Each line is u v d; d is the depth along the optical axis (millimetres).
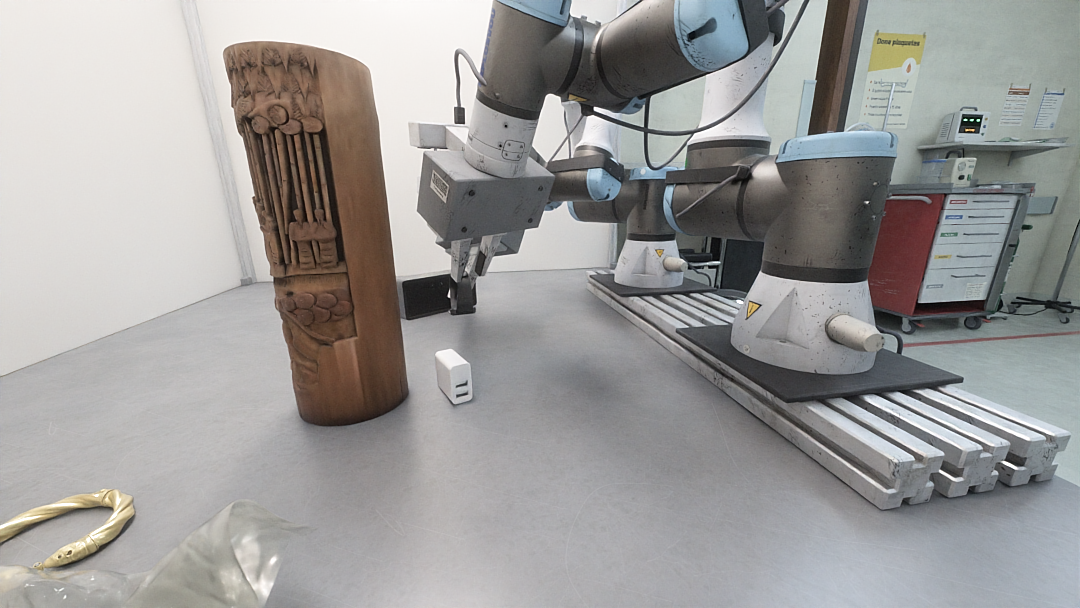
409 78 959
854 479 276
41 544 239
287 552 233
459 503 270
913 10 2652
